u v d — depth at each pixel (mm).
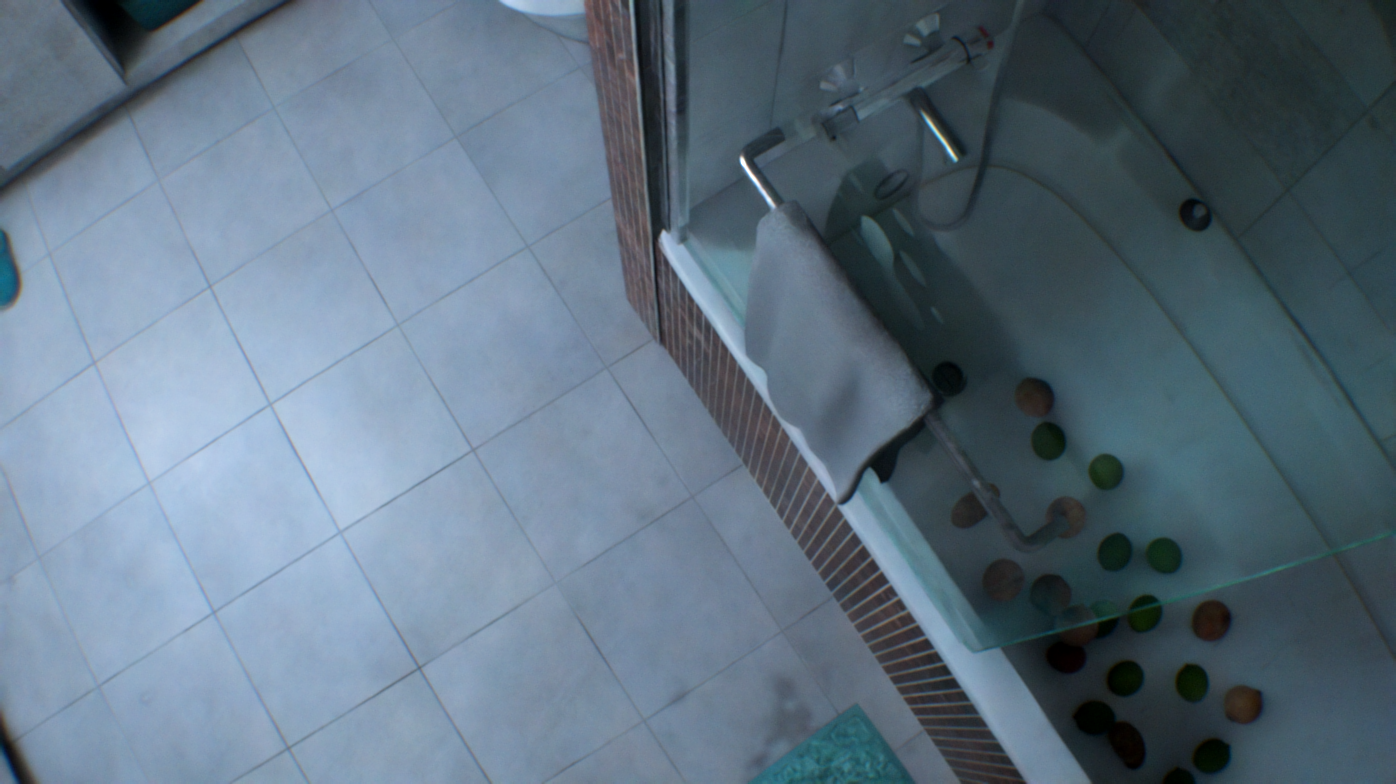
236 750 2053
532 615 2135
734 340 1694
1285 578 1949
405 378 2254
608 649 2120
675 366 2267
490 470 2208
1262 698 1931
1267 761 1944
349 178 2370
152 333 2273
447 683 2098
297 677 2094
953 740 1881
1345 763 1915
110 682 2079
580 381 2257
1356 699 1884
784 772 2056
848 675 2113
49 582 2129
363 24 2473
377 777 2048
